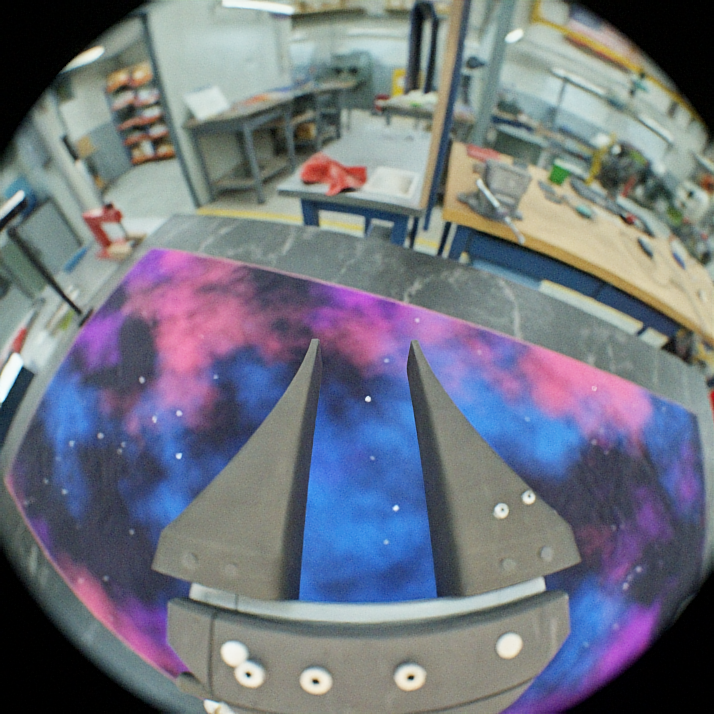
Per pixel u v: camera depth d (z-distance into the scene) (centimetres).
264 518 6.3
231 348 40.4
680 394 37.6
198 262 51.4
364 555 26.5
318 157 67.3
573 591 21.6
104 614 16.1
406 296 47.1
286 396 10.0
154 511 26.6
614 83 226.5
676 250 74.2
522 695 13.4
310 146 319.9
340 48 369.1
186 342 40.6
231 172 226.6
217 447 32.3
